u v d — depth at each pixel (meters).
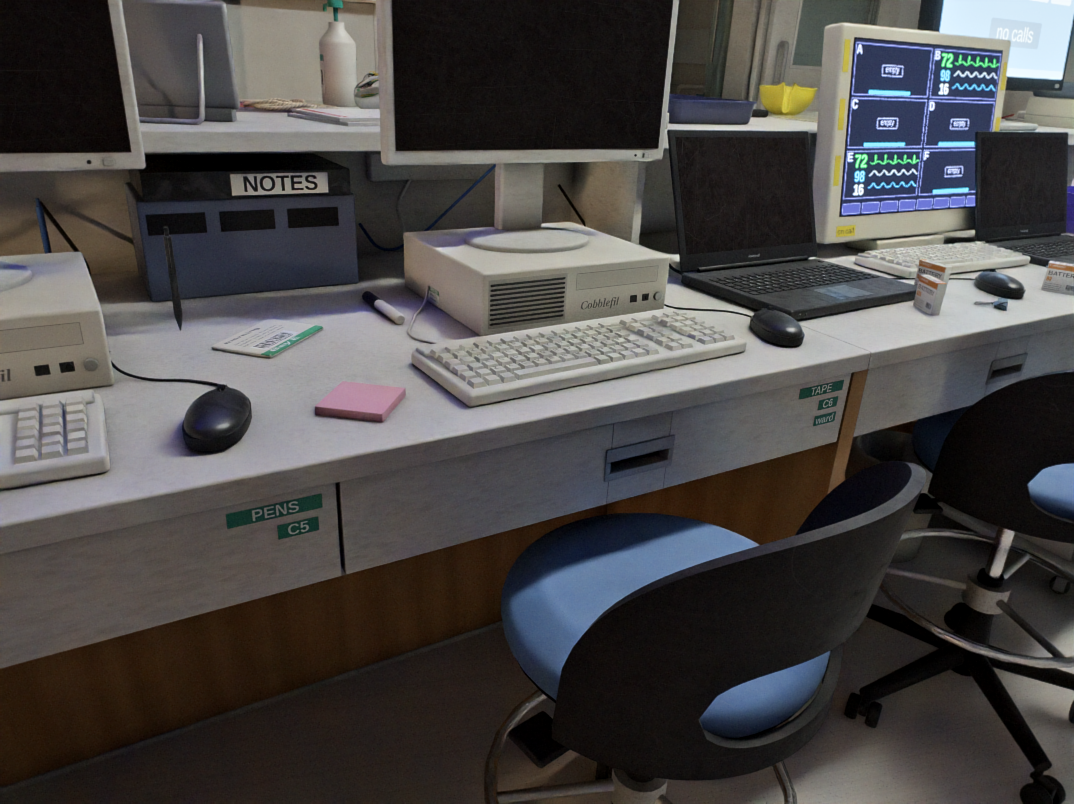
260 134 1.133
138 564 0.718
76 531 0.668
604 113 1.246
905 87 1.693
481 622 1.742
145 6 1.119
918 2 4.585
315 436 0.807
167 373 0.940
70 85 0.890
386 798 1.349
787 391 1.100
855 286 1.420
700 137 1.437
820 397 1.143
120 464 0.734
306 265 1.286
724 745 0.785
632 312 1.244
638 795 1.050
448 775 1.399
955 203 1.874
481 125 1.148
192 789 1.347
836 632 0.753
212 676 1.446
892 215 1.772
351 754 1.430
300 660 1.533
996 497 1.279
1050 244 1.891
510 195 1.265
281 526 0.777
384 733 1.478
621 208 1.587
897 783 1.432
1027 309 1.407
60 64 0.878
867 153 1.682
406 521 0.852
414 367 0.998
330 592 1.510
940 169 1.817
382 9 1.023
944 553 2.137
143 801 1.321
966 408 1.504
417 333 1.120
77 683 1.320
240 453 0.766
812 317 1.293
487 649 1.701
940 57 1.726
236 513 0.748
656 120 1.301
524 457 0.903
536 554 1.004
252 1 2.892
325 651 1.555
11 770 1.318
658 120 1.303
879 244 1.770
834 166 1.643
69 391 0.879
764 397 1.079
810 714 0.843
